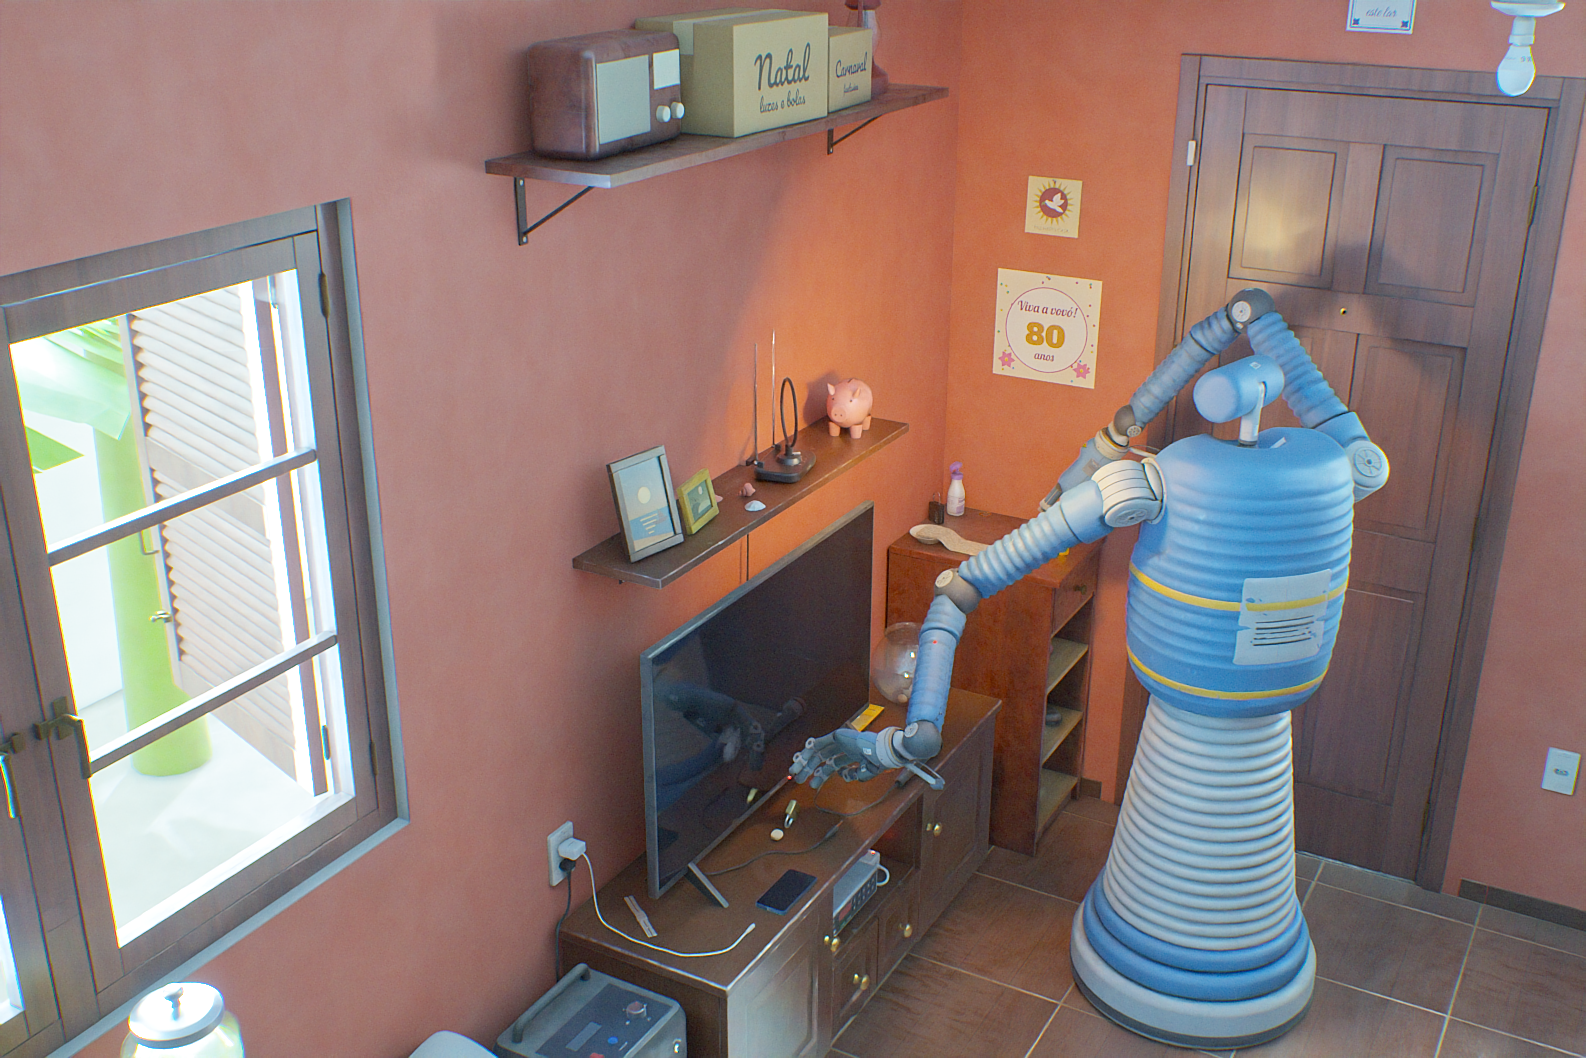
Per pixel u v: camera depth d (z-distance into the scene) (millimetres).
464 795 3086
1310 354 4224
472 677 3038
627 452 3350
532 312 2988
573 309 3096
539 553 3149
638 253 3249
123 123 2154
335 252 2572
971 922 4378
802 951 3552
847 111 3383
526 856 3307
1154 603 3652
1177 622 3612
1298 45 3980
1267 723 3757
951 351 4707
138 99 2167
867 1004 4060
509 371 2962
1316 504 3491
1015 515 4782
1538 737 4254
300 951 2766
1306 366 3782
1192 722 3760
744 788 3651
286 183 2418
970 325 4650
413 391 2747
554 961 3475
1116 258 4378
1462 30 3796
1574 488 4009
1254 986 3874
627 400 3314
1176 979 3878
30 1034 2341
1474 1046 3935
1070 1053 3899
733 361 3654
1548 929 4372
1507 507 4089
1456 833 4449
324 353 2592
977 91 4412
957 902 4462
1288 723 3816
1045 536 3657
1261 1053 3906
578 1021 3199
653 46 2885
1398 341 4107
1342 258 4096
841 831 3754
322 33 2424
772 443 3773
